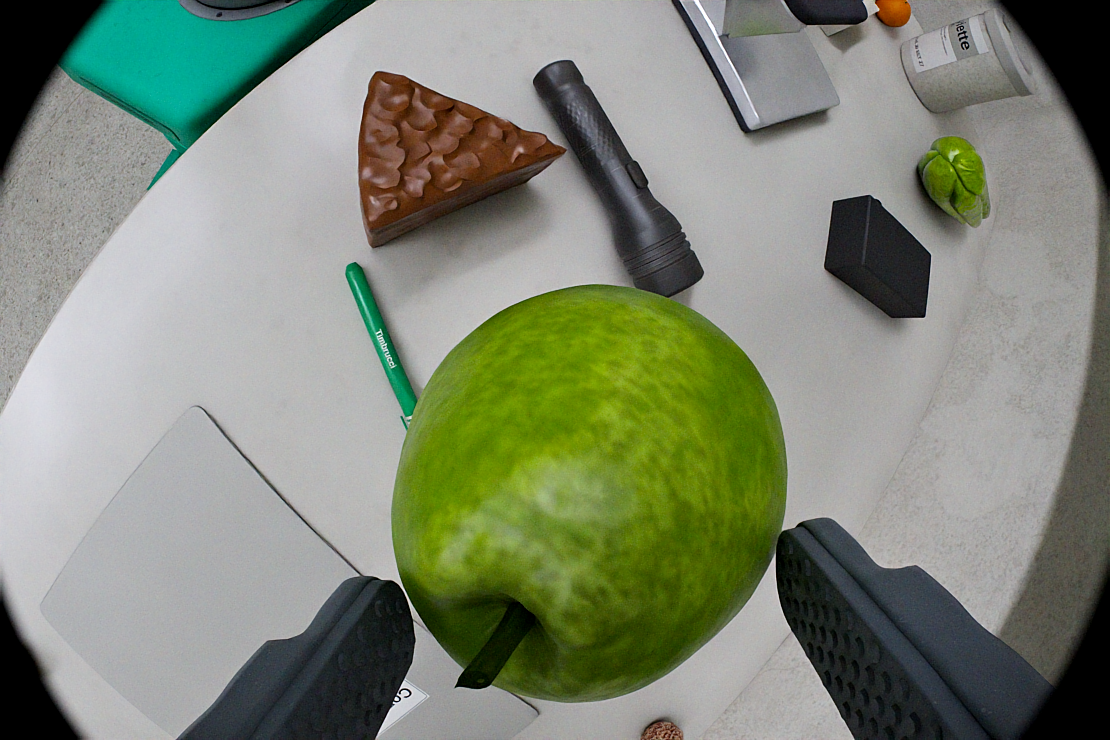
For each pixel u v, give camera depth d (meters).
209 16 0.299
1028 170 0.551
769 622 0.424
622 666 0.071
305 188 0.262
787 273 0.390
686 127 0.346
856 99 0.420
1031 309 0.433
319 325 0.273
